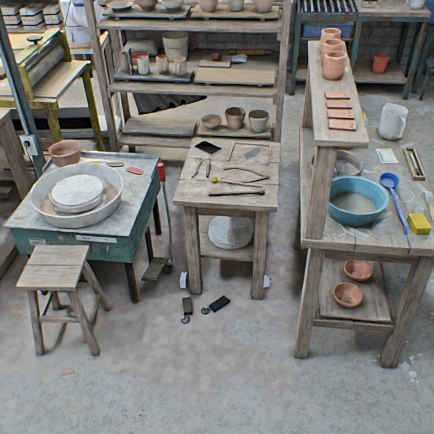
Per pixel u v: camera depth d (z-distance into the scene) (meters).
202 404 2.067
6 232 3.004
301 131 2.335
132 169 2.578
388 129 2.211
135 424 2.003
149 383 2.152
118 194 2.248
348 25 4.063
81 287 2.622
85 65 3.050
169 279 2.655
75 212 2.284
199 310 2.477
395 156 2.138
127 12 2.837
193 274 2.461
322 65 1.905
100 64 2.921
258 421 2.002
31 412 2.054
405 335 2.027
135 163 2.634
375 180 1.994
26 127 2.575
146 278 2.400
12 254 2.782
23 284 2.014
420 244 1.680
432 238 1.703
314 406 2.049
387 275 2.645
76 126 3.736
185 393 2.109
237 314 2.451
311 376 2.163
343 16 3.977
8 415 2.046
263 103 4.370
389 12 3.909
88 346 2.316
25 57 2.590
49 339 2.353
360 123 1.519
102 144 3.496
